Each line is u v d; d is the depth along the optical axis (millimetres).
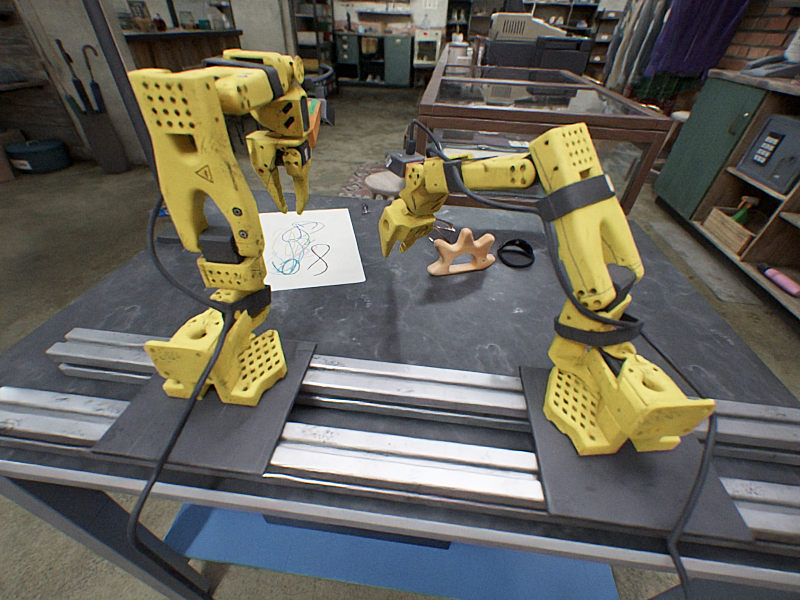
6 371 401
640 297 554
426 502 302
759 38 2389
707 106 2302
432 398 346
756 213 2197
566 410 314
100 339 390
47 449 325
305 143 421
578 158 270
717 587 423
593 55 6151
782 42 2218
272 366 341
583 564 717
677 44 2546
